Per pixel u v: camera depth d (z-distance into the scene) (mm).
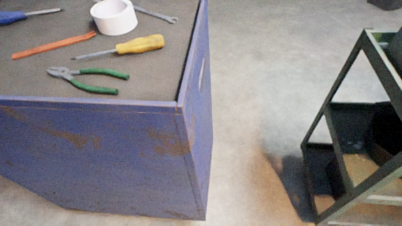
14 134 513
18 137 523
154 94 429
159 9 638
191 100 469
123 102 393
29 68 493
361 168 796
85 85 433
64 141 519
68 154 573
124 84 449
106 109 407
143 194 779
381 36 690
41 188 827
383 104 845
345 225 951
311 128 1080
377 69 621
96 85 451
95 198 870
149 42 495
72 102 400
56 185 783
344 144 858
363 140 866
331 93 885
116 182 707
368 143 809
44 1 698
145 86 443
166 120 418
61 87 451
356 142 861
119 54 512
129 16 554
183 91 404
